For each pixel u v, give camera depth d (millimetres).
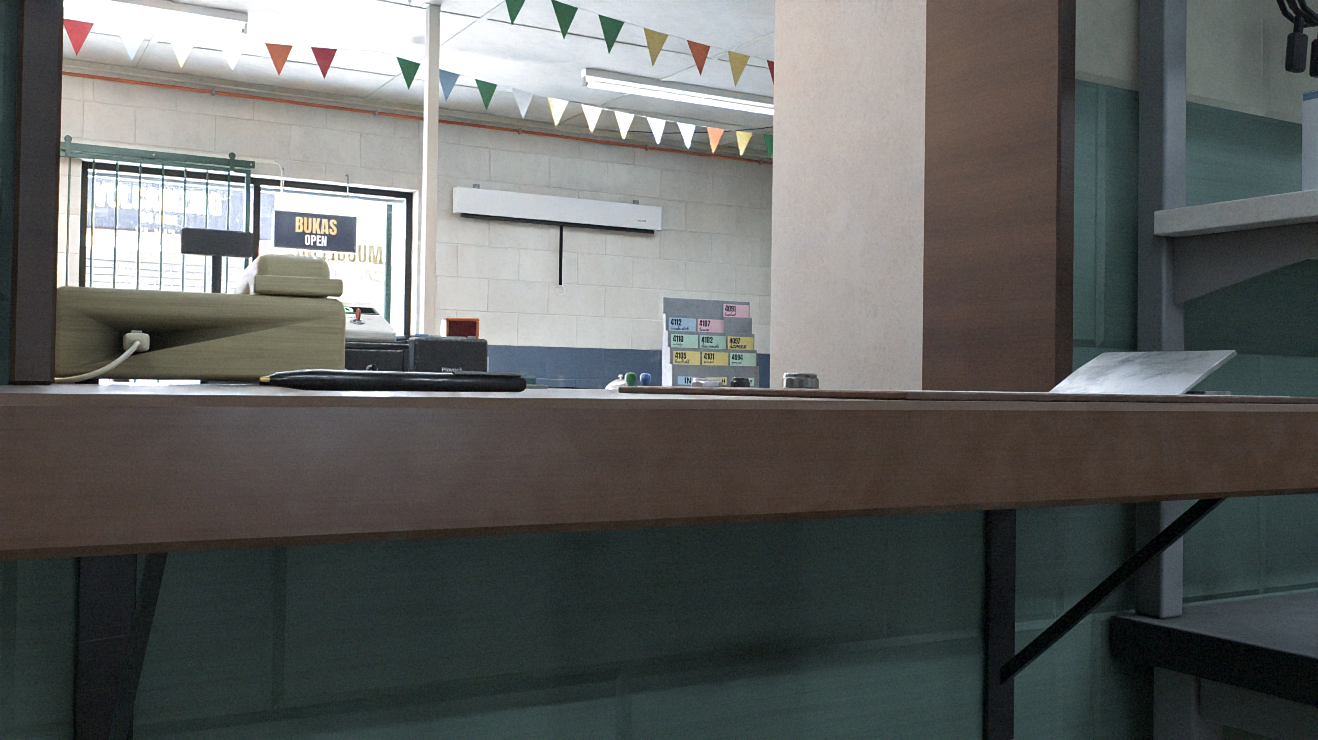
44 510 291
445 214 7266
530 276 7538
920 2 1137
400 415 335
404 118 7145
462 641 659
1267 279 1015
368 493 330
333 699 625
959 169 962
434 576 651
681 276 8083
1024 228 901
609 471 367
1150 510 901
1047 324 880
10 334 546
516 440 352
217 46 5962
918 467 428
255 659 605
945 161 976
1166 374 691
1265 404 536
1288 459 535
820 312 1260
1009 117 917
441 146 7257
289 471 320
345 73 6447
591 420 364
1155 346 900
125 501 300
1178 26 906
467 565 661
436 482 340
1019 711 868
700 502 383
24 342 544
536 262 7559
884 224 1175
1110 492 478
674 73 6342
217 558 597
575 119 7480
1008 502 450
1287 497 1026
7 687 552
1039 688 878
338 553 625
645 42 5777
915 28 1142
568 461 360
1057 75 877
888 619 811
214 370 743
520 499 353
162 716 584
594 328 7757
